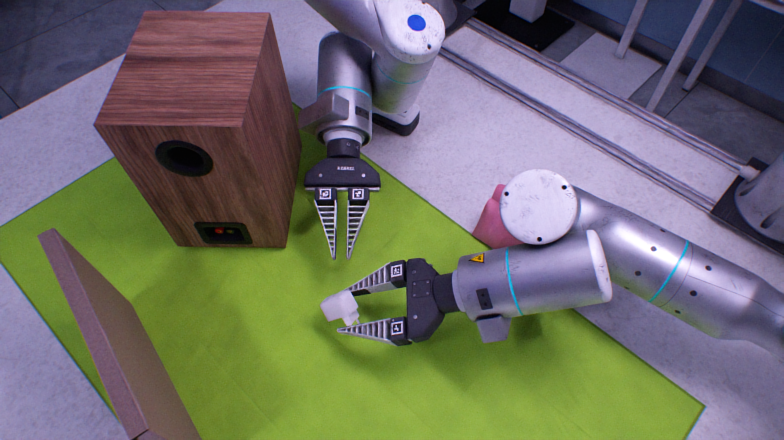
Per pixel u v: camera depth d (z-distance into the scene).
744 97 2.211
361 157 1.110
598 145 1.110
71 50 2.463
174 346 0.885
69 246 0.744
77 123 1.173
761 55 2.069
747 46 2.085
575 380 0.847
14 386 0.853
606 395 0.834
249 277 0.956
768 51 2.043
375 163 1.100
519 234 0.697
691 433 0.803
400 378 0.852
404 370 0.859
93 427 0.817
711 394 0.834
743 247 0.981
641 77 2.308
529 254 0.700
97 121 0.716
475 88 1.223
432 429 0.808
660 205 1.035
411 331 0.758
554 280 0.676
